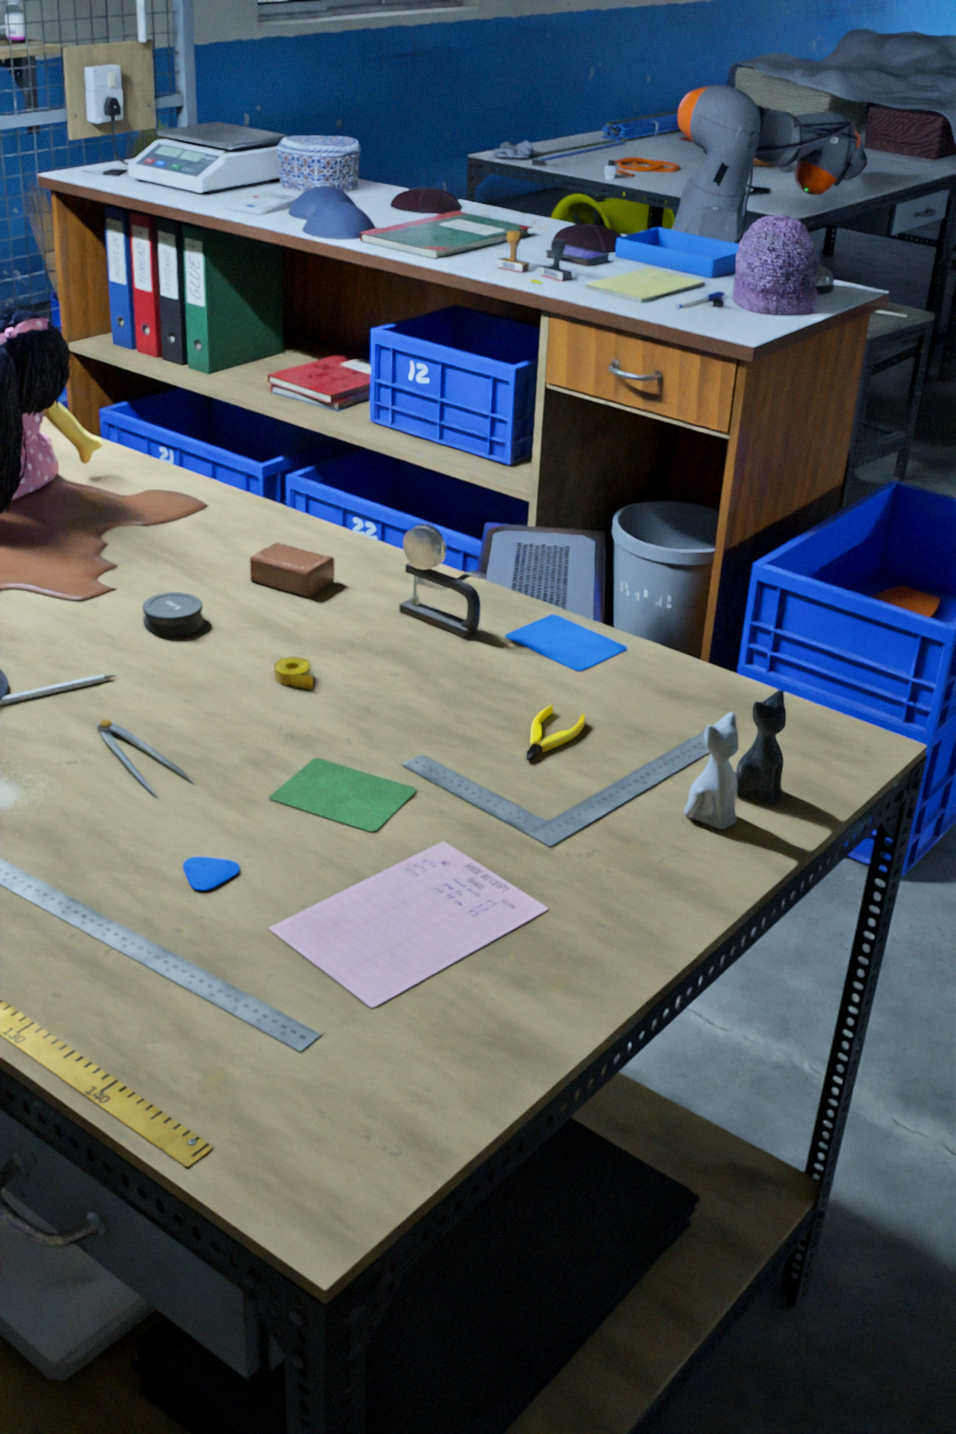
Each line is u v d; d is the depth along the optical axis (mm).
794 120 4206
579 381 3043
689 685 1772
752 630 2954
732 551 3016
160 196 3624
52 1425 1650
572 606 2824
